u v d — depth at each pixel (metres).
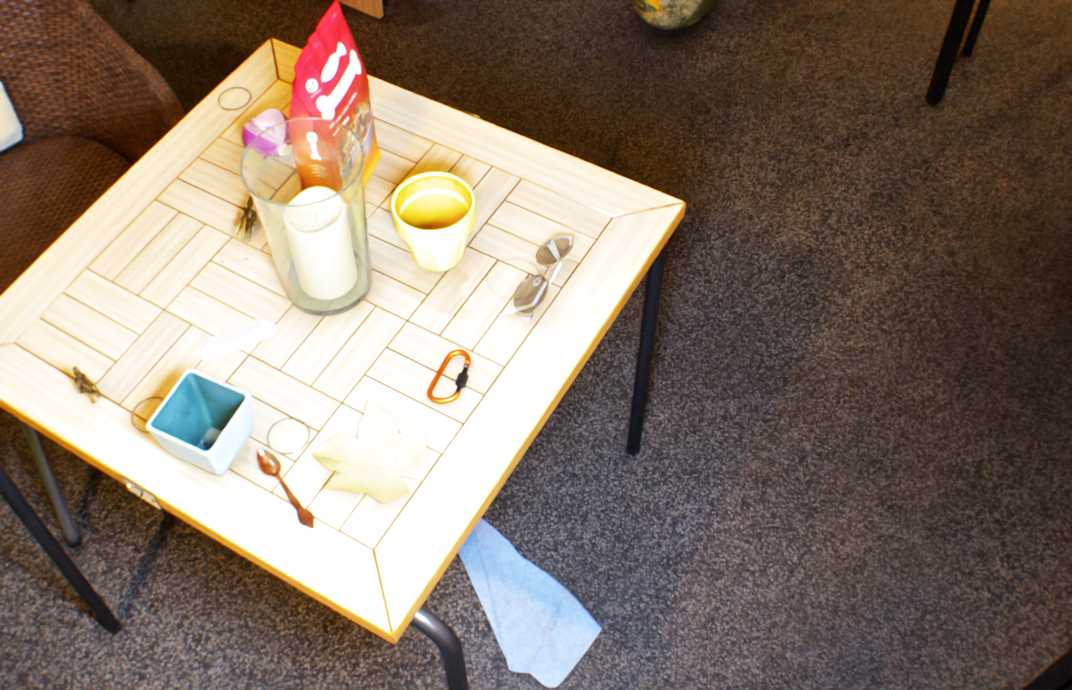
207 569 2.032
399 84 2.779
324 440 1.334
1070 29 2.953
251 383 1.380
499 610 1.978
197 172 1.585
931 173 2.622
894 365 2.304
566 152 2.645
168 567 2.032
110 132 2.032
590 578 2.032
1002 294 2.415
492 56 2.841
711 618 1.988
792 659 1.943
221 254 1.498
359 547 1.255
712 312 2.379
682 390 2.266
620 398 2.254
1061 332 2.357
